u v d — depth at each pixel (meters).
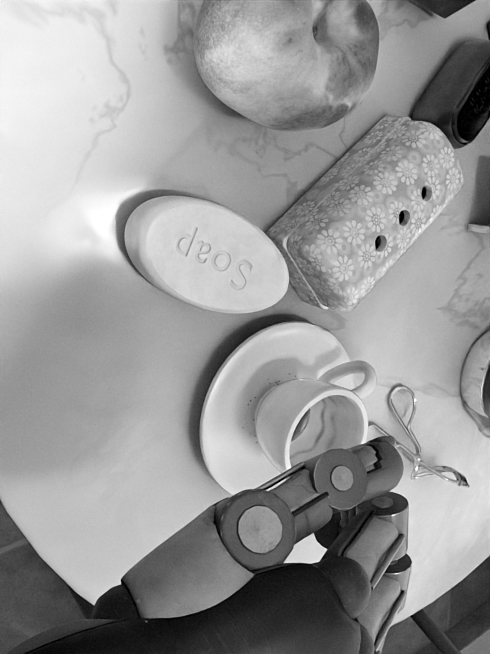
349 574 0.196
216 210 0.378
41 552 0.403
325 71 0.331
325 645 0.185
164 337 0.409
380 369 0.509
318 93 0.335
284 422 0.402
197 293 0.384
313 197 0.426
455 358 0.552
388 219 0.409
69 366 0.382
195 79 0.379
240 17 0.313
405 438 0.543
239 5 0.313
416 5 0.447
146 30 0.357
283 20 0.312
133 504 0.426
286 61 0.321
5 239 0.347
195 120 0.386
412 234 0.424
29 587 1.231
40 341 0.370
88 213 0.367
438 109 0.445
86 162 0.359
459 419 0.574
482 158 0.515
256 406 0.445
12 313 0.358
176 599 0.177
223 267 0.389
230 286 0.391
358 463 0.217
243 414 0.442
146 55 0.361
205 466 0.448
